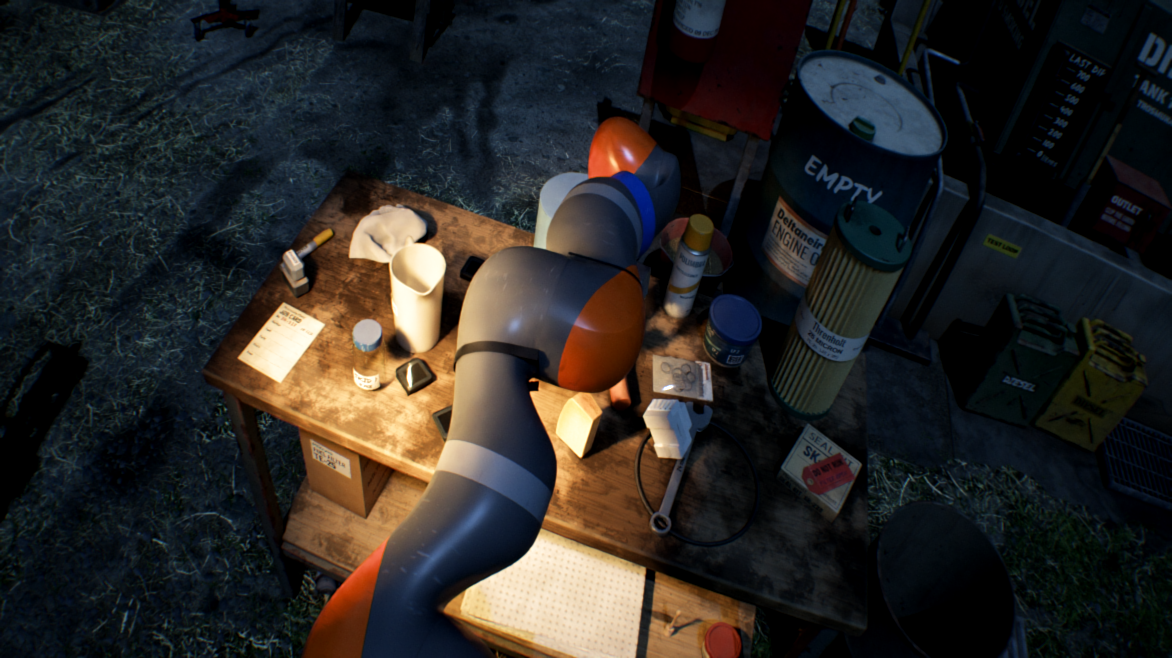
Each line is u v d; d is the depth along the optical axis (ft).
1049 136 8.422
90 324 7.586
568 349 2.781
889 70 8.181
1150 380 8.914
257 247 8.798
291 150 10.088
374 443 4.112
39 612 5.506
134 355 7.461
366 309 4.731
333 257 4.976
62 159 9.247
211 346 7.735
